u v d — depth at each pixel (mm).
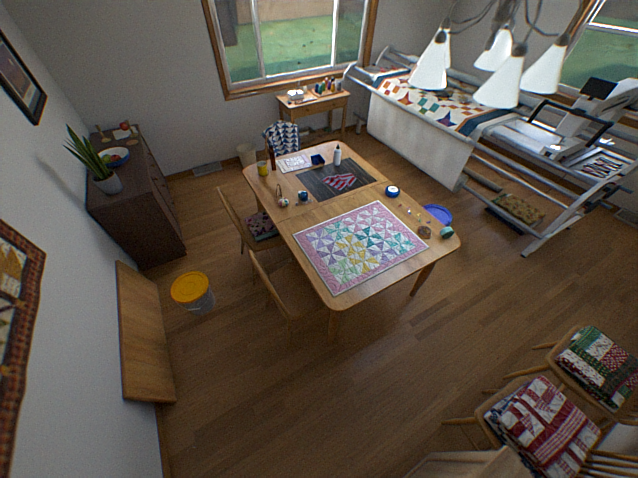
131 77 2448
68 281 1305
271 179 2071
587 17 2606
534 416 1162
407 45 3667
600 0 2514
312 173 2124
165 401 1622
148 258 2313
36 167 1437
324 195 1939
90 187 1936
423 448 1552
